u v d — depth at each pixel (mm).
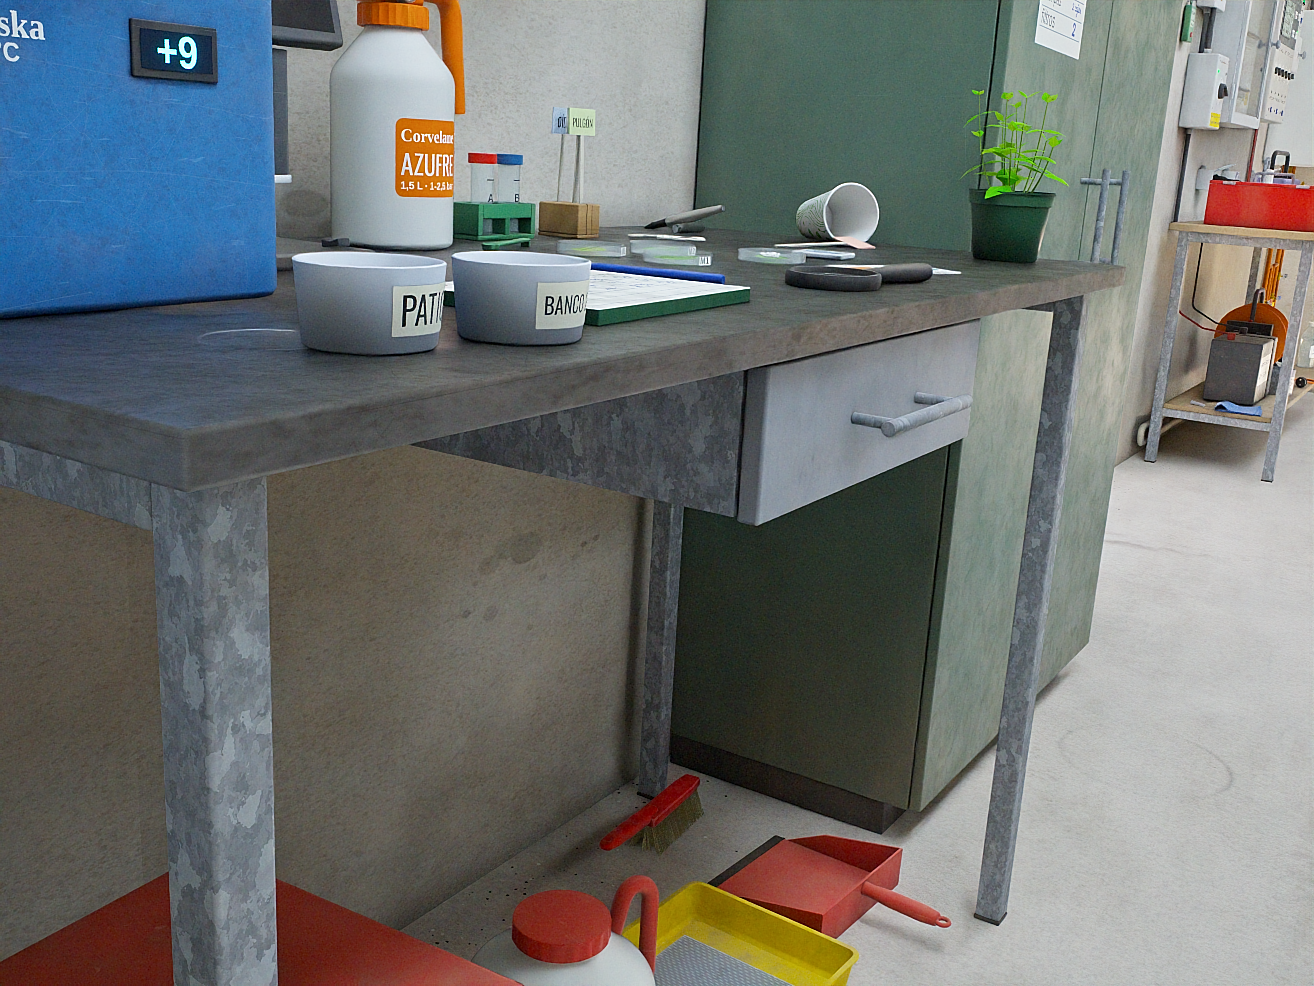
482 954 1270
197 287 822
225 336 709
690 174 1979
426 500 1613
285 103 1063
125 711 1296
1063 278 1402
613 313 840
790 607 2036
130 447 509
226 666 566
